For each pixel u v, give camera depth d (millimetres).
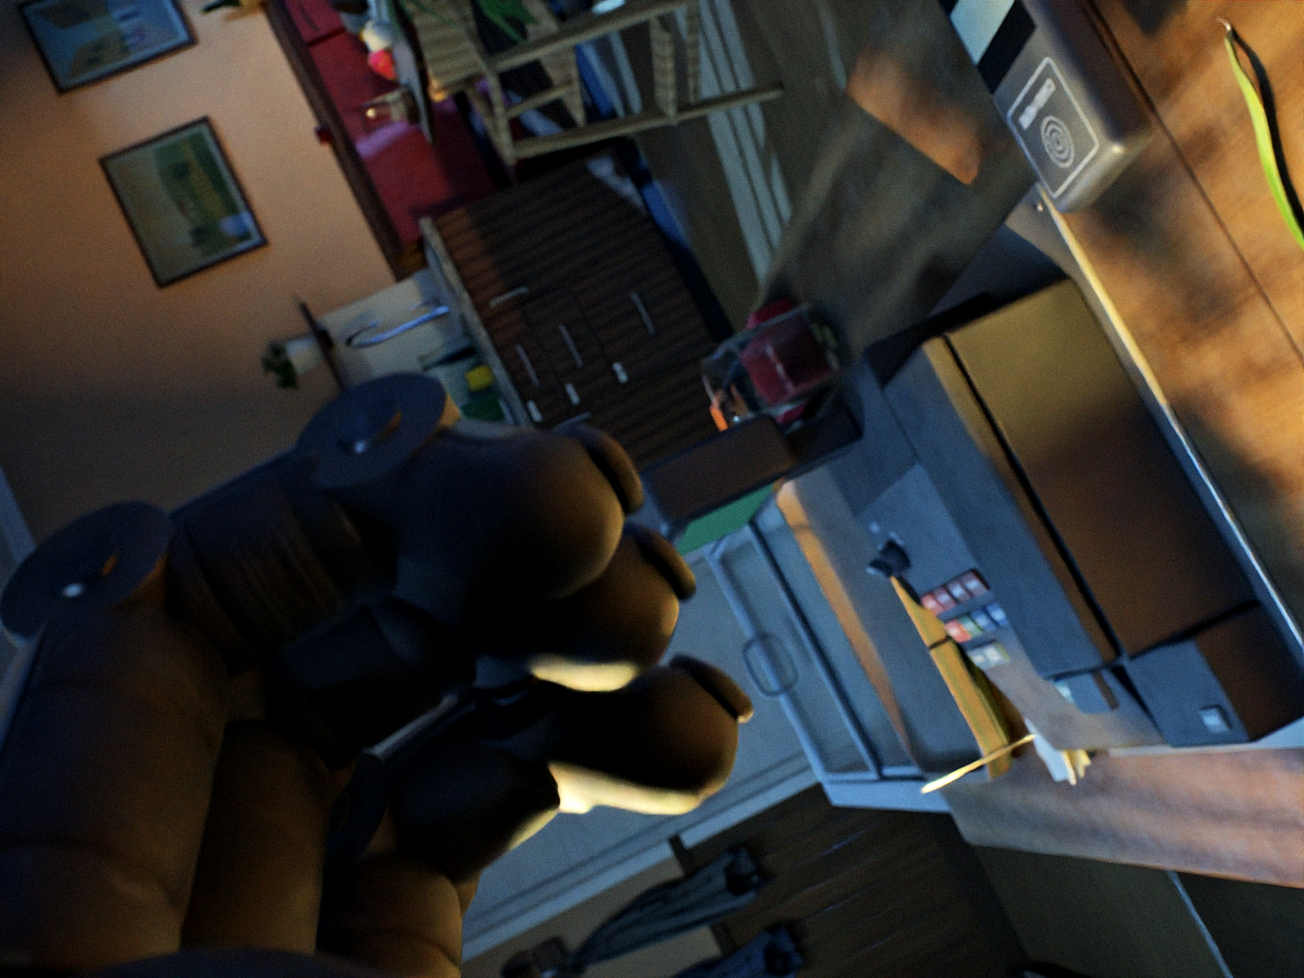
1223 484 924
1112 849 1416
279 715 146
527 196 5694
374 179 6087
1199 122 785
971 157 1044
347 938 147
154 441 5949
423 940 150
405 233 6040
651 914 5516
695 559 5967
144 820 113
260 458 5960
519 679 153
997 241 1050
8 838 108
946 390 951
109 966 95
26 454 5910
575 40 3597
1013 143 980
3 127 6176
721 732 148
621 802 152
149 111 6228
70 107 6211
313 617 132
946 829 5803
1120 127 707
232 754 140
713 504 1064
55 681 120
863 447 1177
